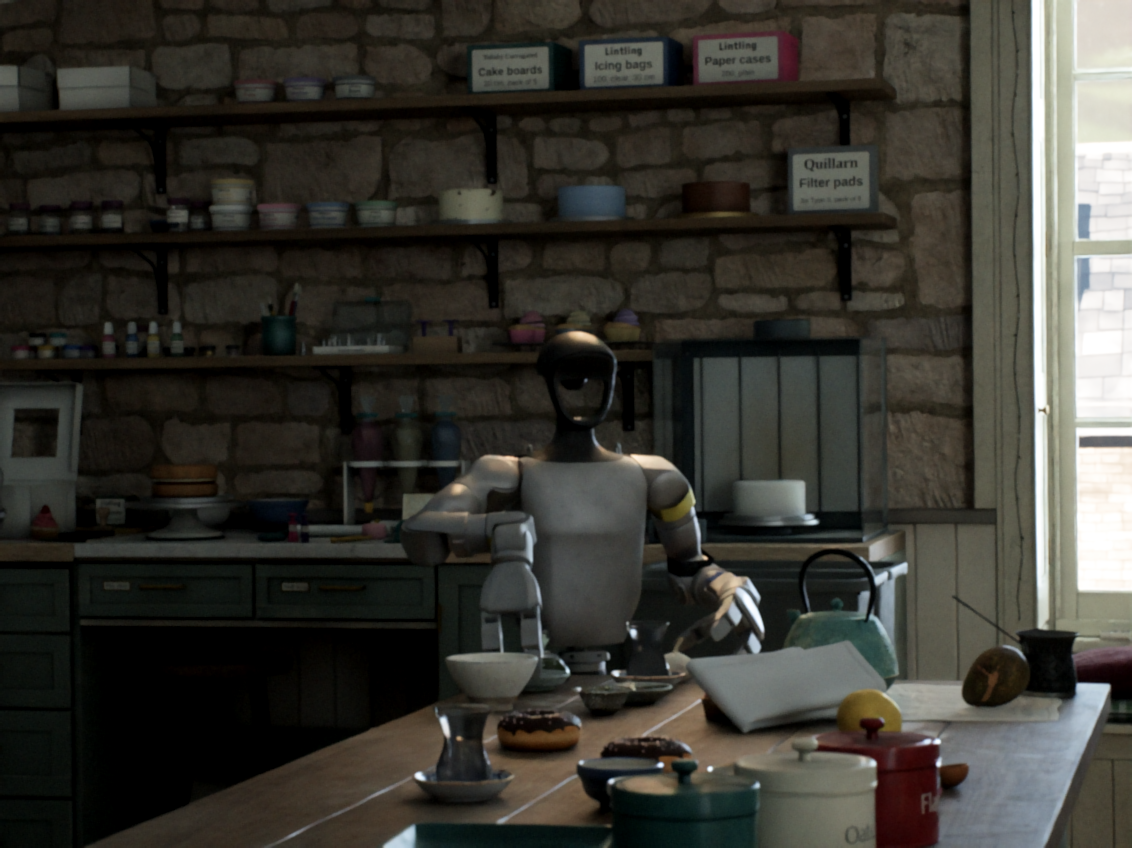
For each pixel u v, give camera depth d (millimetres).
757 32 6105
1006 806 2766
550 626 4116
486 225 6218
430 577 5805
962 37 6200
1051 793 2851
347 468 6387
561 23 6435
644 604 5035
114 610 5986
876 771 2511
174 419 6696
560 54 6278
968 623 6162
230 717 6608
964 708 3590
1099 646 6398
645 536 6001
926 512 6152
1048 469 6483
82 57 6738
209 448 6671
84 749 6045
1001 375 6120
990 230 6121
